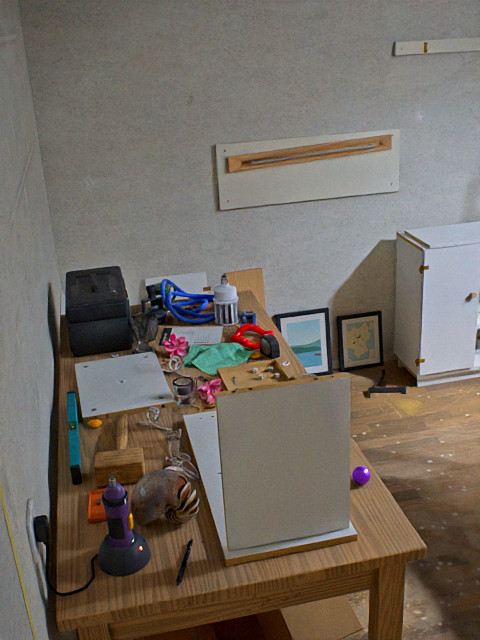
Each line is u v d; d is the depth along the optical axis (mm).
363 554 1491
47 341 2300
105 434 1982
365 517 1600
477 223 3651
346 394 1416
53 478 1901
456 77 3499
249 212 3528
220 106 3313
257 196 3484
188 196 3435
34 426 1648
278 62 3296
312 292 3757
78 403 2151
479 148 3661
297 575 1453
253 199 3485
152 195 3397
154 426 1990
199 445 1873
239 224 3539
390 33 3354
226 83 3281
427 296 3461
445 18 3382
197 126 3324
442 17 3377
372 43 3354
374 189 3598
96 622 1389
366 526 1572
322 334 3817
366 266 3769
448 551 2578
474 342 3616
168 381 2250
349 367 3895
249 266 3630
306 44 3293
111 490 1436
